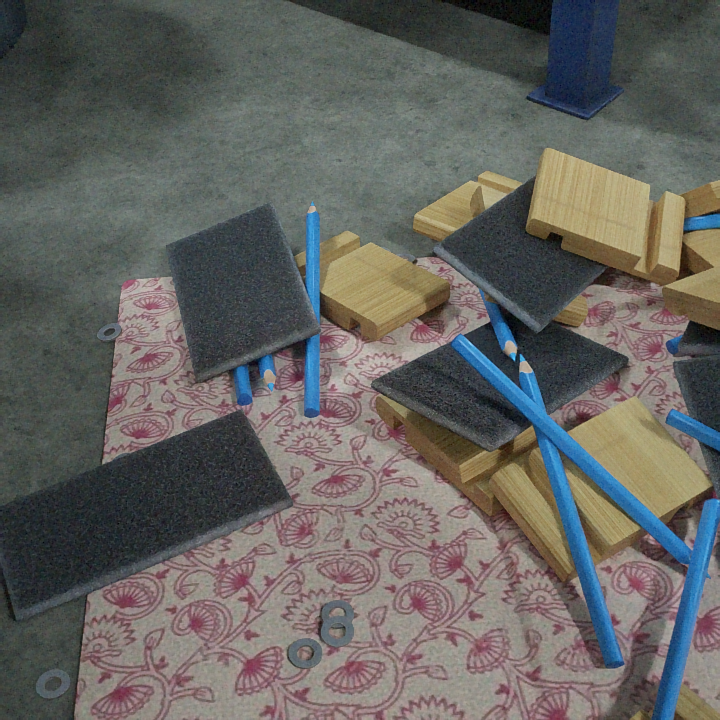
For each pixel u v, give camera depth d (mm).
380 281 748
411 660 559
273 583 594
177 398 700
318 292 736
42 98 996
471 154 912
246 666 559
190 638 571
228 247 786
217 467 644
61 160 921
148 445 674
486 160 905
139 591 597
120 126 958
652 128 934
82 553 610
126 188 889
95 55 1052
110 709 549
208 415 687
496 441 601
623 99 969
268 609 582
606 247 733
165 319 759
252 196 877
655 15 1082
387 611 579
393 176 892
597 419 629
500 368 670
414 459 656
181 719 543
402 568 599
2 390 724
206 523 615
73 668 572
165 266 814
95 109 980
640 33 1056
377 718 541
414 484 641
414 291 737
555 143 921
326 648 565
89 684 561
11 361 744
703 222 770
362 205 864
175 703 548
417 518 623
